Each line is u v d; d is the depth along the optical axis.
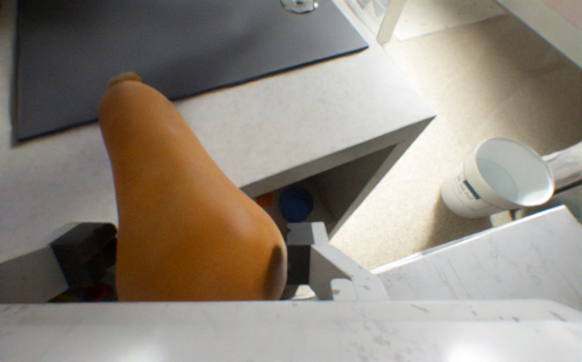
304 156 0.232
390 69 0.289
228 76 0.264
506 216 1.062
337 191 0.525
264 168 0.225
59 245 0.079
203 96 0.256
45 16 0.288
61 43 0.271
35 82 0.246
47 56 0.262
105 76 0.255
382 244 0.980
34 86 0.244
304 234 0.088
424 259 0.389
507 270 0.389
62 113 0.233
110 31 0.284
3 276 0.071
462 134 1.239
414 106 0.267
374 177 0.375
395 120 0.257
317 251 0.079
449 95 1.349
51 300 0.465
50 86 0.245
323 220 0.599
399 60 1.446
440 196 1.084
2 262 0.070
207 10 0.310
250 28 0.300
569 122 1.314
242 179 0.219
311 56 0.285
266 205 0.583
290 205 0.608
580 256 0.406
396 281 0.373
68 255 0.081
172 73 0.262
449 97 1.342
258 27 0.302
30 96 0.239
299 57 0.283
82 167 0.215
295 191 0.583
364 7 1.424
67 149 0.221
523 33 1.627
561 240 0.416
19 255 0.073
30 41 0.270
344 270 0.069
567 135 1.275
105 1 0.306
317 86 0.271
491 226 1.038
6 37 0.276
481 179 0.839
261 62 0.276
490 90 1.383
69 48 0.269
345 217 0.573
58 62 0.259
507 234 0.415
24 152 0.218
